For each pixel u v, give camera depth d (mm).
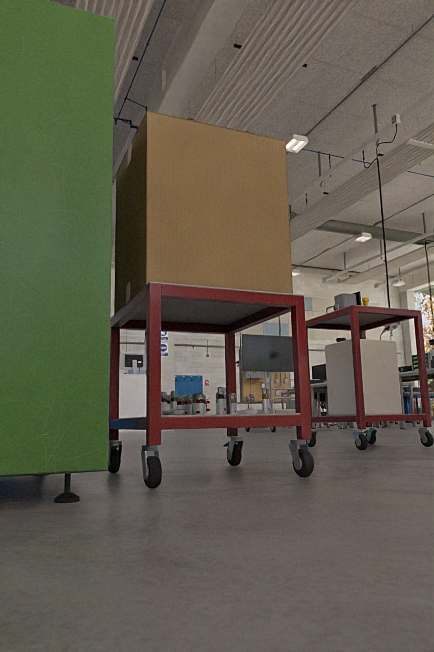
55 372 1014
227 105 9445
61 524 813
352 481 1287
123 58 8171
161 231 1392
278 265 1518
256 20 8683
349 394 2750
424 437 2706
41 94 1098
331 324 3142
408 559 569
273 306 1462
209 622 403
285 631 382
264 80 8730
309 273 22642
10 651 359
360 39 9171
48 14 1134
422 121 11756
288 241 1547
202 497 1071
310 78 10189
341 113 11380
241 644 362
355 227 17044
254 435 5524
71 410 1013
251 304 1430
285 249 1537
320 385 8700
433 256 21666
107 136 1140
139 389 9120
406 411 15397
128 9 7170
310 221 15464
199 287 1353
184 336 19881
